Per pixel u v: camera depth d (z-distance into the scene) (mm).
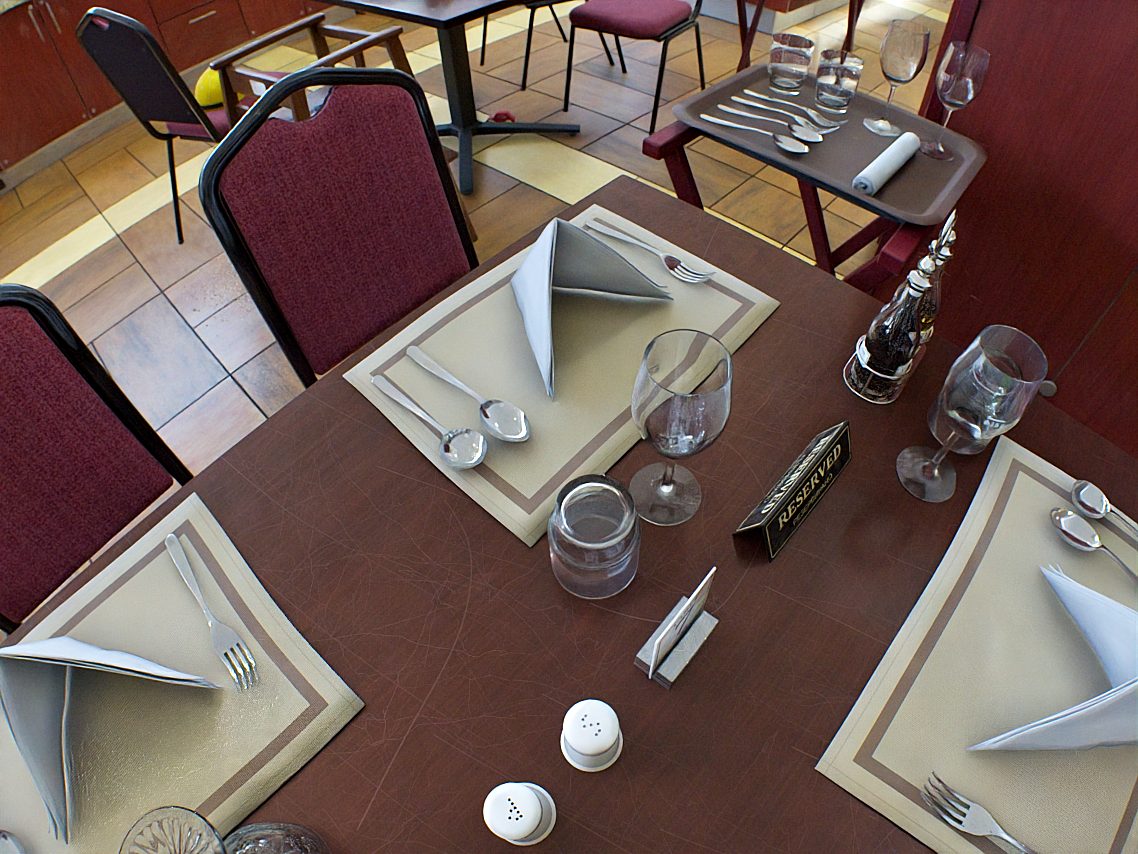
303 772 432
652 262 772
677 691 474
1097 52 770
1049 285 1092
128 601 510
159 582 524
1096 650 457
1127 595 490
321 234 880
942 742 431
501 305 732
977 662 468
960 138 916
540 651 496
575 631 506
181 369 1707
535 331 661
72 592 516
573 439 616
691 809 418
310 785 426
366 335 1015
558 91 2687
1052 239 1032
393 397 644
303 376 974
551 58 2941
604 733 378
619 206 854
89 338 1813
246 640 493
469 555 548
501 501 576
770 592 521
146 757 426
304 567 540
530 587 530
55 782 386
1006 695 448
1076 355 1131
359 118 843
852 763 428
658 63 2887
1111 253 956
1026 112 923
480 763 442
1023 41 848
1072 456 593
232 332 1792
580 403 642
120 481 788
